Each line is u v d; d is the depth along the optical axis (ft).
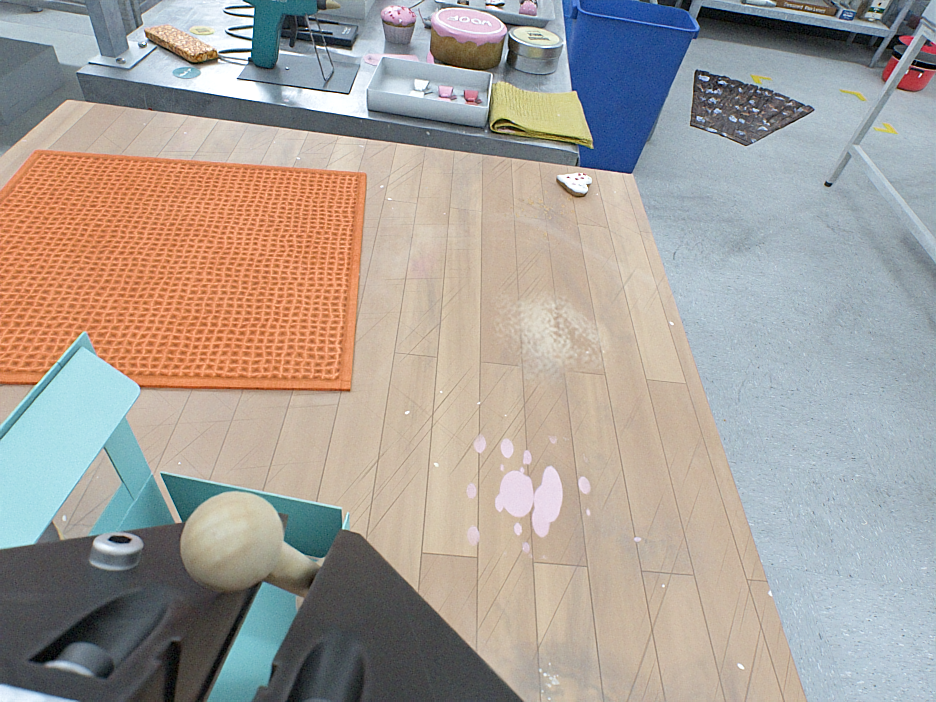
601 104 8.007
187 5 3.332
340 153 2.305
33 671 0.182
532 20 3.755
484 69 3.241
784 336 6.684
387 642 0.257
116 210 1.870
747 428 5.657
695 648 1.172
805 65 13.490
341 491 1.309
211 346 1.535
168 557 0.280
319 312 1.672
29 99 6.455
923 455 5.706
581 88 7.869
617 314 1.848
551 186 2.337
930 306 7.465
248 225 1.903
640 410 1.585
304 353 1.559
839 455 5.571
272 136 2.328
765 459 5.424
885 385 6.331
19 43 6.613
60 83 6.889
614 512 1.360
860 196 9.319
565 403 1.569
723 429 5.610
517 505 1.338
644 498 1.397
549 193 2.298
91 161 2.037
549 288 1.894
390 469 1.363
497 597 1.191
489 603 1.181
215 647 0.279
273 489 1.292
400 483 1.341
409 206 2.114
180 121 2.318
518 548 1.270
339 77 2.919
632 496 1.396
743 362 6.296
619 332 1.791
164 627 0.223
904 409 6.113
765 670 1.160
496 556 1.251
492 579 1.216
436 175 2.283
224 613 0.278
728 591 1.263
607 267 2.012
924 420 6.039
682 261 7.451
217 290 1.680
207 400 1.430
